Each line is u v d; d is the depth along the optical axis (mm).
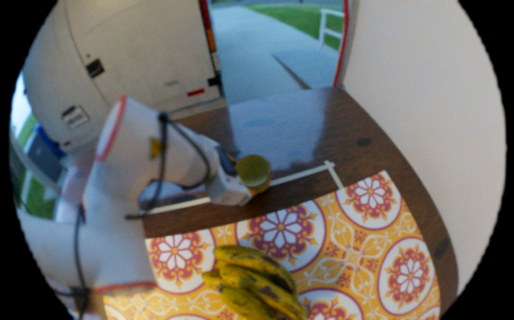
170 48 928
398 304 188
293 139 496
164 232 345
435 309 115
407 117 383
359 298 226
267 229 344
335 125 522
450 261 194
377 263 265
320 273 275
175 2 715
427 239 263
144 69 966
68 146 1098
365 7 368
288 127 528
